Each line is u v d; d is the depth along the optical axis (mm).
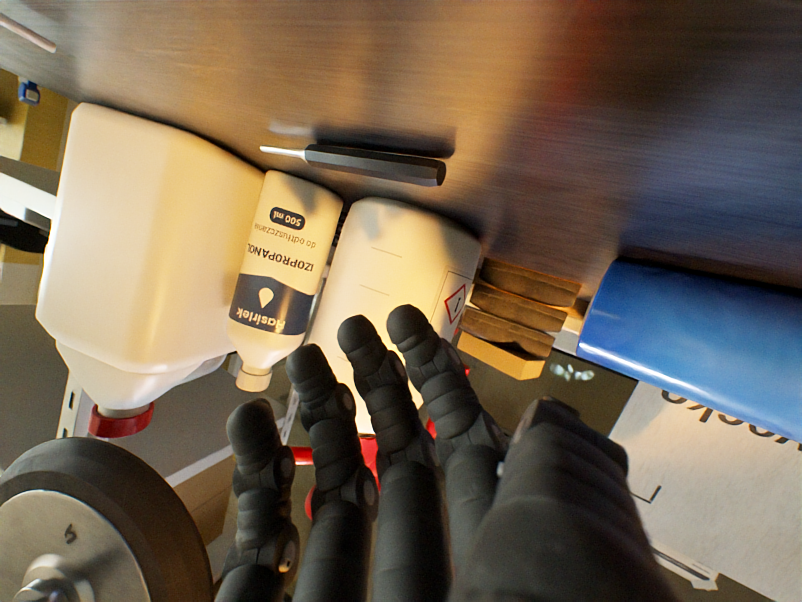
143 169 213
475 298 384
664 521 645
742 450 574
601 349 160
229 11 71
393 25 59
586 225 138
